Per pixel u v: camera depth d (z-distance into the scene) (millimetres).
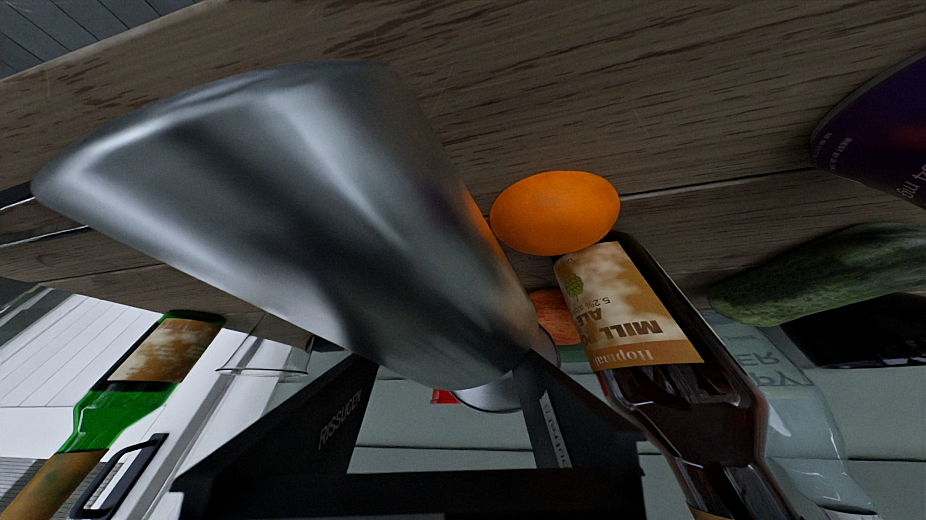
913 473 264
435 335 59
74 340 713
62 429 499
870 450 285
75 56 83
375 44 81
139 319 718
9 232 166
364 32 78
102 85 90
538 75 89
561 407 58
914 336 211
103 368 606
